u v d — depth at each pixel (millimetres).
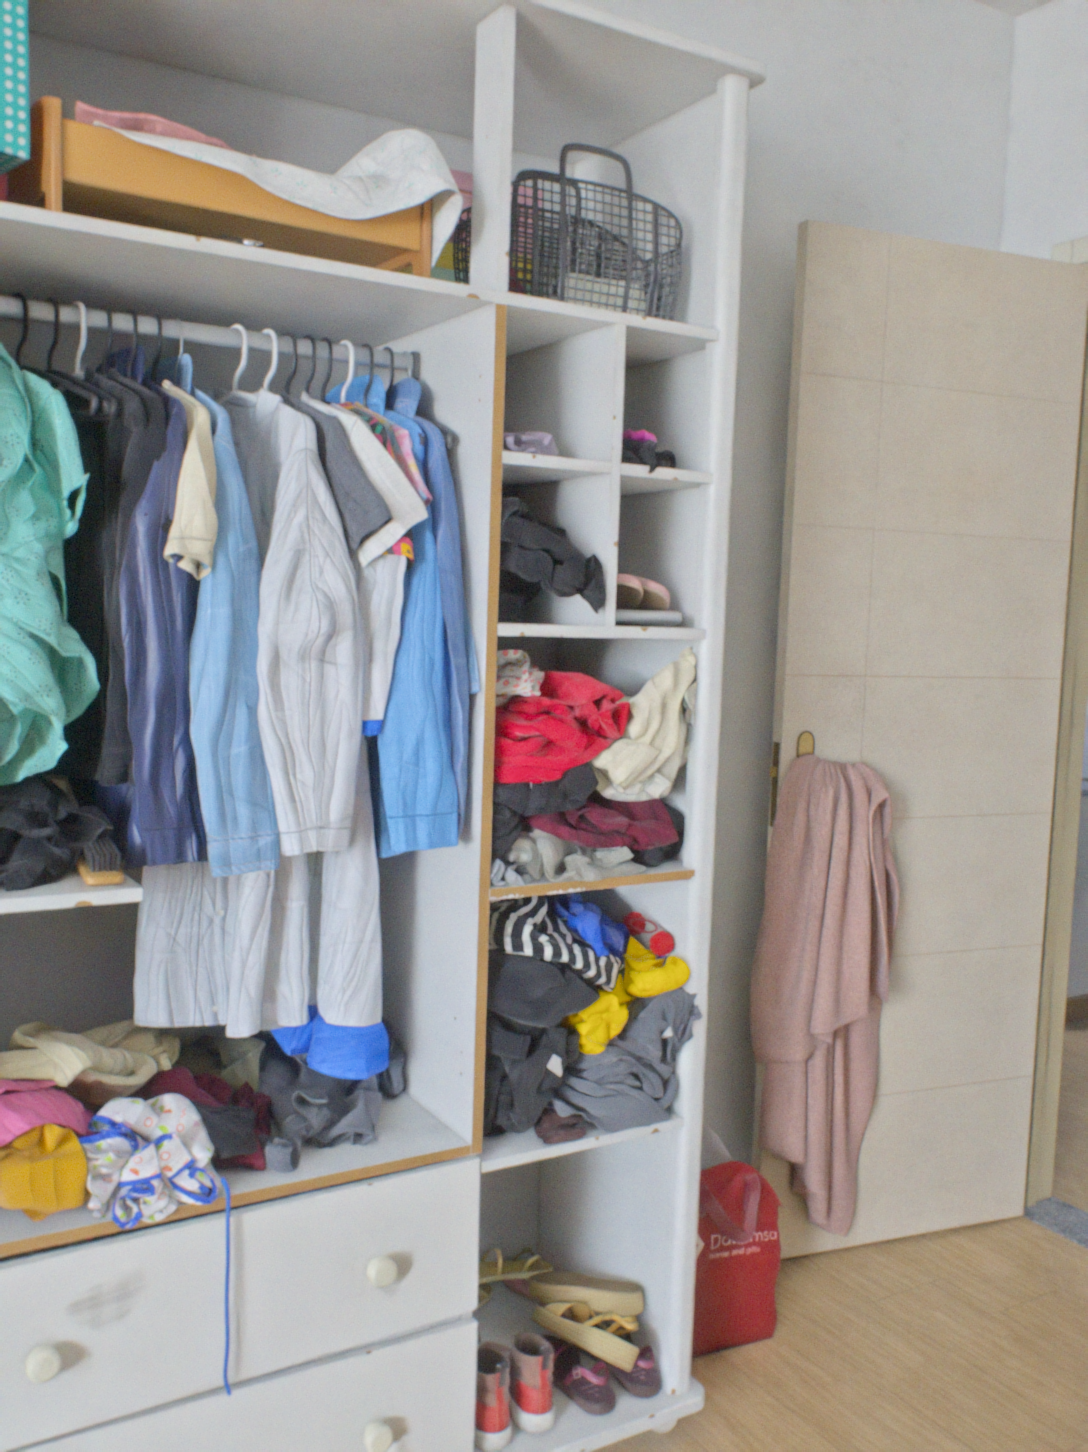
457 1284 1863
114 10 1762
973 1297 2577
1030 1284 2635
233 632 1633
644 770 1934
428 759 1760
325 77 1964
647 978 2009
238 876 1798
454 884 1881
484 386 1772
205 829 1655
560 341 1973
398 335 1978
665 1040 2039
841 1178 2666
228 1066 1974
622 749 1916
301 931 1870
